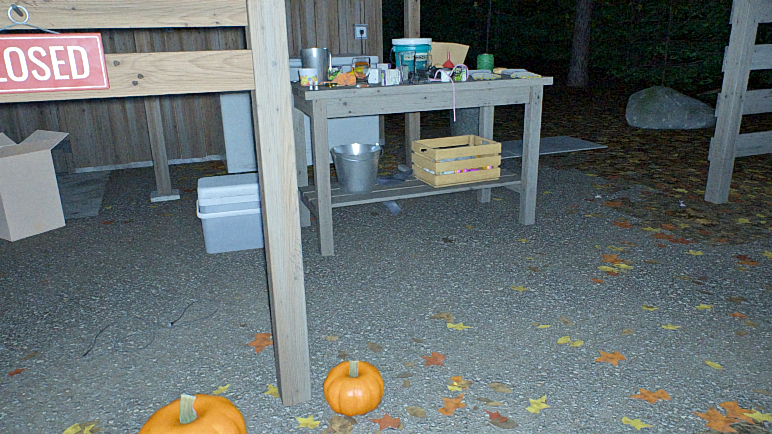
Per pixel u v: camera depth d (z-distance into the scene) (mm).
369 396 1666
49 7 1282
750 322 2172
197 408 1503
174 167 4807
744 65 3318
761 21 3386
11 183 3142
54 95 1310
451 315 2266
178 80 1390
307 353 1719
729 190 3829
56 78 1288
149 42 3630
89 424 1686
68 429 1667
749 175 4176
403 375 1884
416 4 4151
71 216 3600
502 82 2927
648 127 6056
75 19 1304
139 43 3613
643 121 6085
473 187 3156
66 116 4557
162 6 1356
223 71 1419
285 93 1484
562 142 5417
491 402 1744
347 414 1680
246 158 4429
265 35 1428
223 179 3007
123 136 4737
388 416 1686
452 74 3084
